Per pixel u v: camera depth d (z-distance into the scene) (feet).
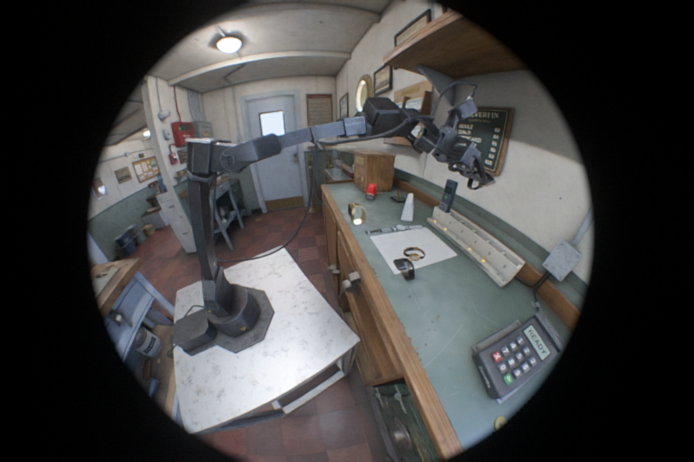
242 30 1.632
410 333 0.789
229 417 0.490
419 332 0.786
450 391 0.468
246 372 0.789
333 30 2.254
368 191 2.361
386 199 2.527
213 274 0.818
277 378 0.791
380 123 0.670
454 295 0.974
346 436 1.469
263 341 1.017
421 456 0.410
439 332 0.764
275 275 1.627
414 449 0.511
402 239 1.587
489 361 0.472
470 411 0.349
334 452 1.207
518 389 0.326
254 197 8.178
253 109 5.707
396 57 1.014
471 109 0.588
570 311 0.449
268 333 1.081
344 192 2.813
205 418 0.427
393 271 1.224
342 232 1.746
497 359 0.451
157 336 1.934
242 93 5.000
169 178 3.490
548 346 0.328
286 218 8.170
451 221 1.570
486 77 0.825
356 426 1.626
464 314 0.831
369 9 1.435
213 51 1.999
